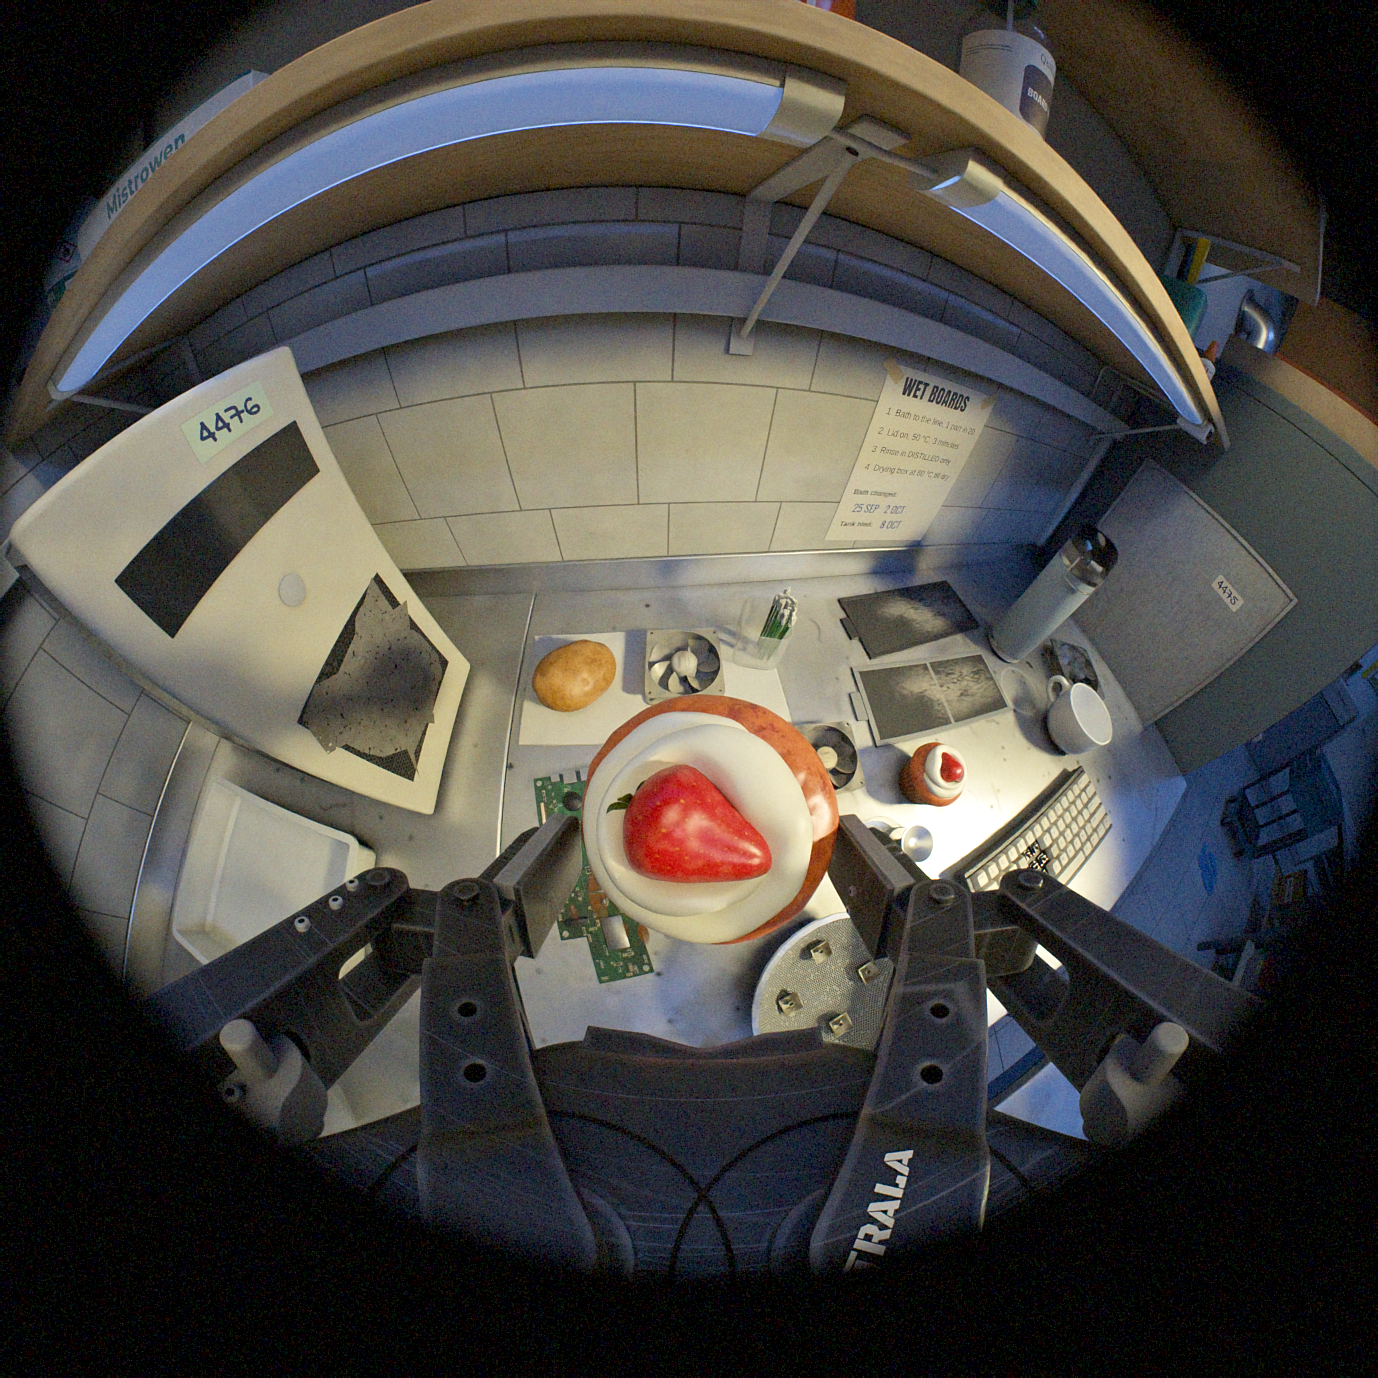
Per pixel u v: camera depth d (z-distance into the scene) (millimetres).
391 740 211
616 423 335
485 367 265
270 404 103
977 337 294
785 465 402
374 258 160
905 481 443
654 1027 141
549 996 149
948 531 539
